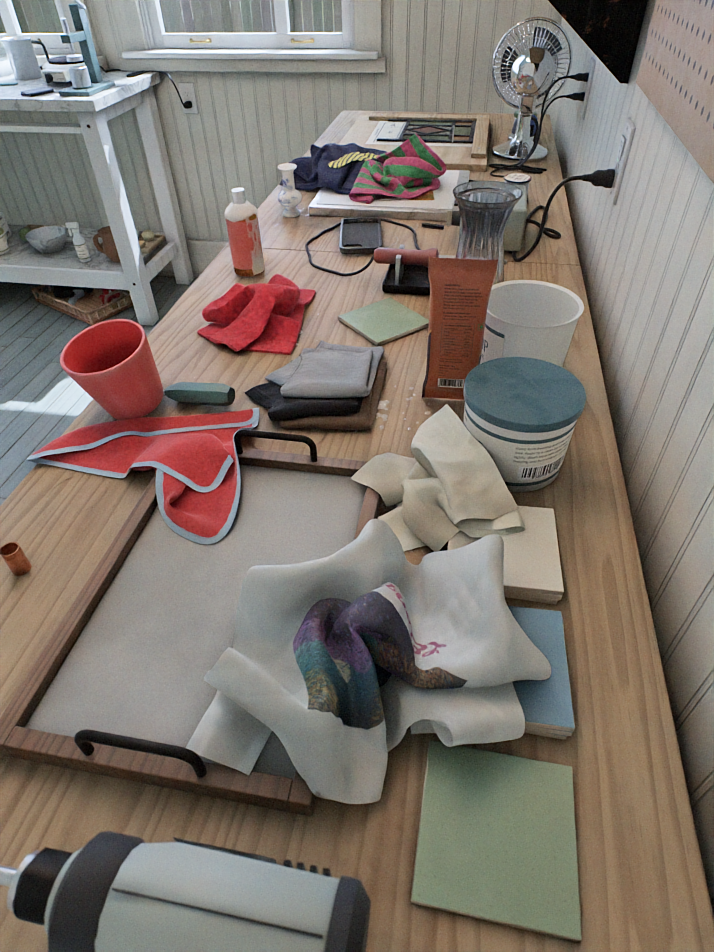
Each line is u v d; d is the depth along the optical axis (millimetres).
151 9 2413
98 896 250
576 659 525
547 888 396
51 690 502
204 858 264
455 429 686
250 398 826
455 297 694
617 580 587
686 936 381
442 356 750
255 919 241
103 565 584
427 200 1331
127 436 752
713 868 447
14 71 2418
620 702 496
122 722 480
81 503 682
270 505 656
